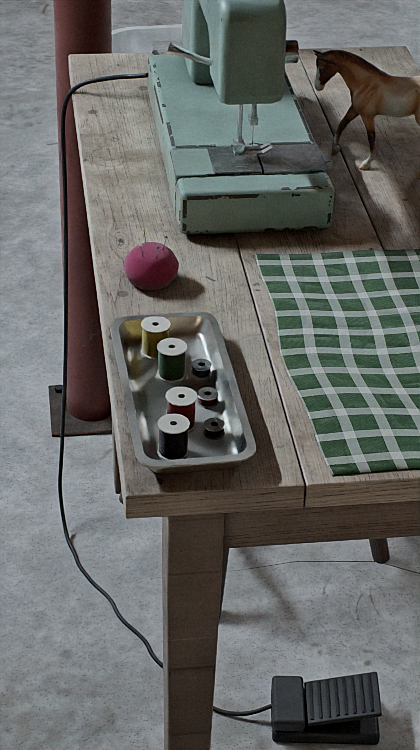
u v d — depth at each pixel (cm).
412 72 214.6
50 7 430.1
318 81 183.6
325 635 227.1
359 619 230.1
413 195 184.3
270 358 154.7
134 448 137.9
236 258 170.7
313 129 198.6
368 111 184.2
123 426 144.3
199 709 160.1
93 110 201.5
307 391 149.6
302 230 176.4
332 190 172.4
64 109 207.0
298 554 241.9
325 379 151.4
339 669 221.5
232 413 144.0
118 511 249.4
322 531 148.9
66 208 216.0
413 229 177.3
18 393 275.9
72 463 259.5
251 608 231.5
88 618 228.7
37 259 315.2
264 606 231.9
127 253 171.0
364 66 182.2
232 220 172.6
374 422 145.7
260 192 171.2
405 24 426.9
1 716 212.3
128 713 213.4
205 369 149.8
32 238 322.3
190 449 141.0
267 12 162.9
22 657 221.7
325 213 173.7
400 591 235.5
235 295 164.2
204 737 162.8
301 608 231.8
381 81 182.4
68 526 246.0
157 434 142.7
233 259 170.5
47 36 412.7
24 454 261.2
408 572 239.1
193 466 137.7
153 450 140.7
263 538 148.4
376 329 159.3
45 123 368.3
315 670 221.2
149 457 139.4
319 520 148.0
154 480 137.7
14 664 220.5
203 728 161.9
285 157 177.8
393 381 151.5
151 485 137.1
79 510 249.3
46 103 377.7
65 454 261.5
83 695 215.9
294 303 162.9
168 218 177.9
